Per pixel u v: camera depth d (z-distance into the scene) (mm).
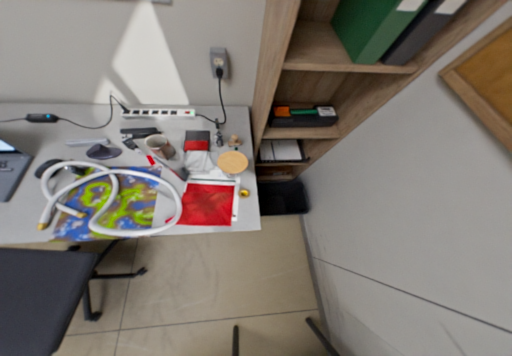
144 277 1098
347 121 714
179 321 1013
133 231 412
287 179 1410
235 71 676
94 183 613
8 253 725
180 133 742
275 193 1360
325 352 999
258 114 679
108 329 975
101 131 717
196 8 477
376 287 627
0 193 557
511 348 320
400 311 538
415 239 484
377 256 618
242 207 614
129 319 1001
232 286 1112
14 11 463
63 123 721
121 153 673
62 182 607
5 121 701
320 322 1061
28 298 664
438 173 423
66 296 675
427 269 457
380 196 594
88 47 561
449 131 398
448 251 410
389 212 562
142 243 1186
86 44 552
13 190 574
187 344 971
